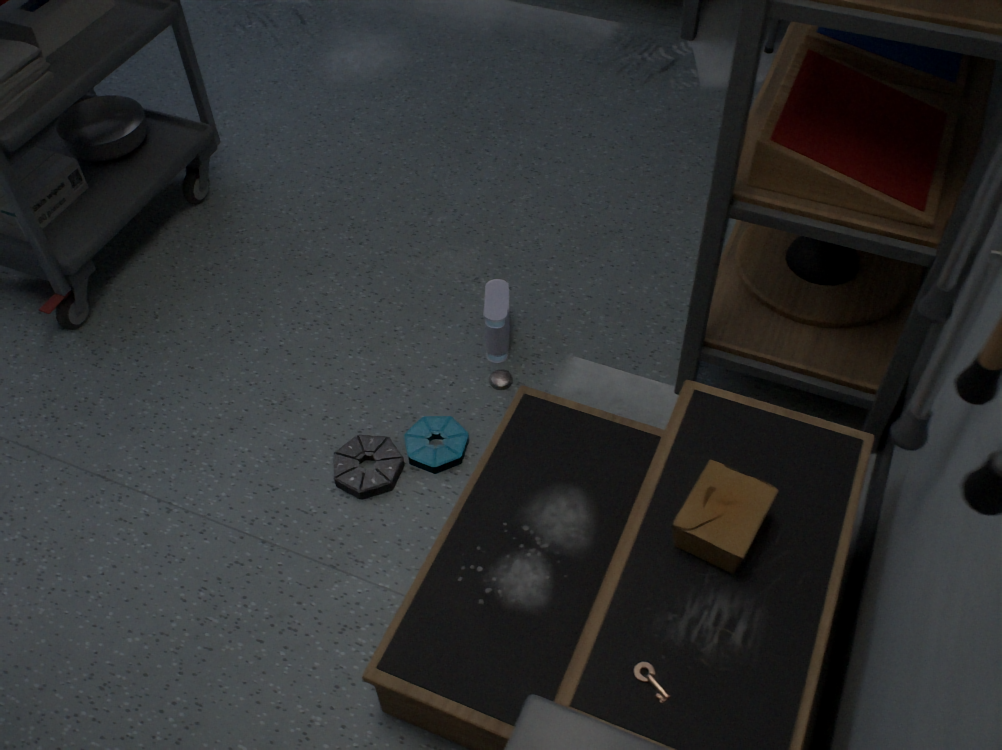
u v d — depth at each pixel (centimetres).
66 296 207.2
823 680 159.0
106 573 174.6
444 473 187.3
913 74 179.8
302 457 190.5
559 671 145.0
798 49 174.0
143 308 218.4
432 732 154.1
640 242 229.4
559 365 204.8
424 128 260.9
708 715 125.0
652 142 254.8
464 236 232.1
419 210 238.7
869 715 119.4
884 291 194.4
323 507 182.8
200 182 237.4
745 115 147.1
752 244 204.3
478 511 163.6
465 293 219.4
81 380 204.8
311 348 209.4
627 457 170.3
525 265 225.1
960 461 112.5
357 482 183.0
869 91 171.1
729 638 131.8
